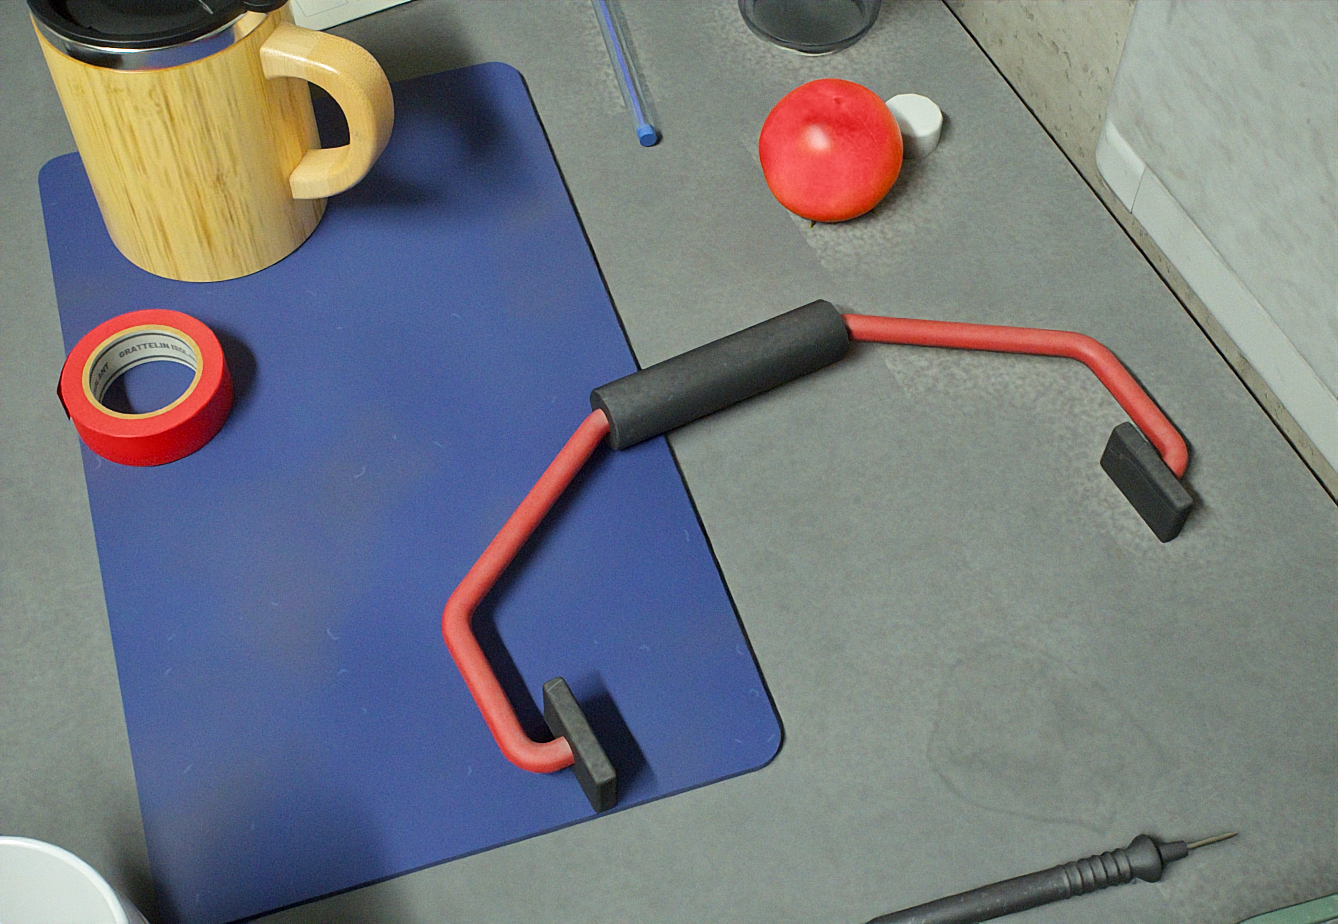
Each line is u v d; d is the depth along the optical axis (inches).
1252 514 24.84
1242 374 27.13
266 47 24.06
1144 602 24.00
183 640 23.31
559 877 21.67
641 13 30.71
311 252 27.23
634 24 30.54
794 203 27.19
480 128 28.81
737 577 24.16
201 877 21.43
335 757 22.37
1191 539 24.59
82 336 26.24
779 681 23.25
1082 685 23.26
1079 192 28.38
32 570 24.10
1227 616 23.89
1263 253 12.51
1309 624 23.83
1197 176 12.96
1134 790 22.41
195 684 22.94
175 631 23.39
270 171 25.69
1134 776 22.52
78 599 23.84
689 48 30.21
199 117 24.17
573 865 21.76
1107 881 21.30
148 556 24.05
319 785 22.15
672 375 24.76
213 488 24.70
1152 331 26.74
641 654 23.27
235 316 26.49
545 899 21.50
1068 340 25.74
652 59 30.04
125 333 25.33
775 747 22.52
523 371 25.95
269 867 21.52
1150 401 25.17
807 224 27.90
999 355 26.43
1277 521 24.78
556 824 21.89
